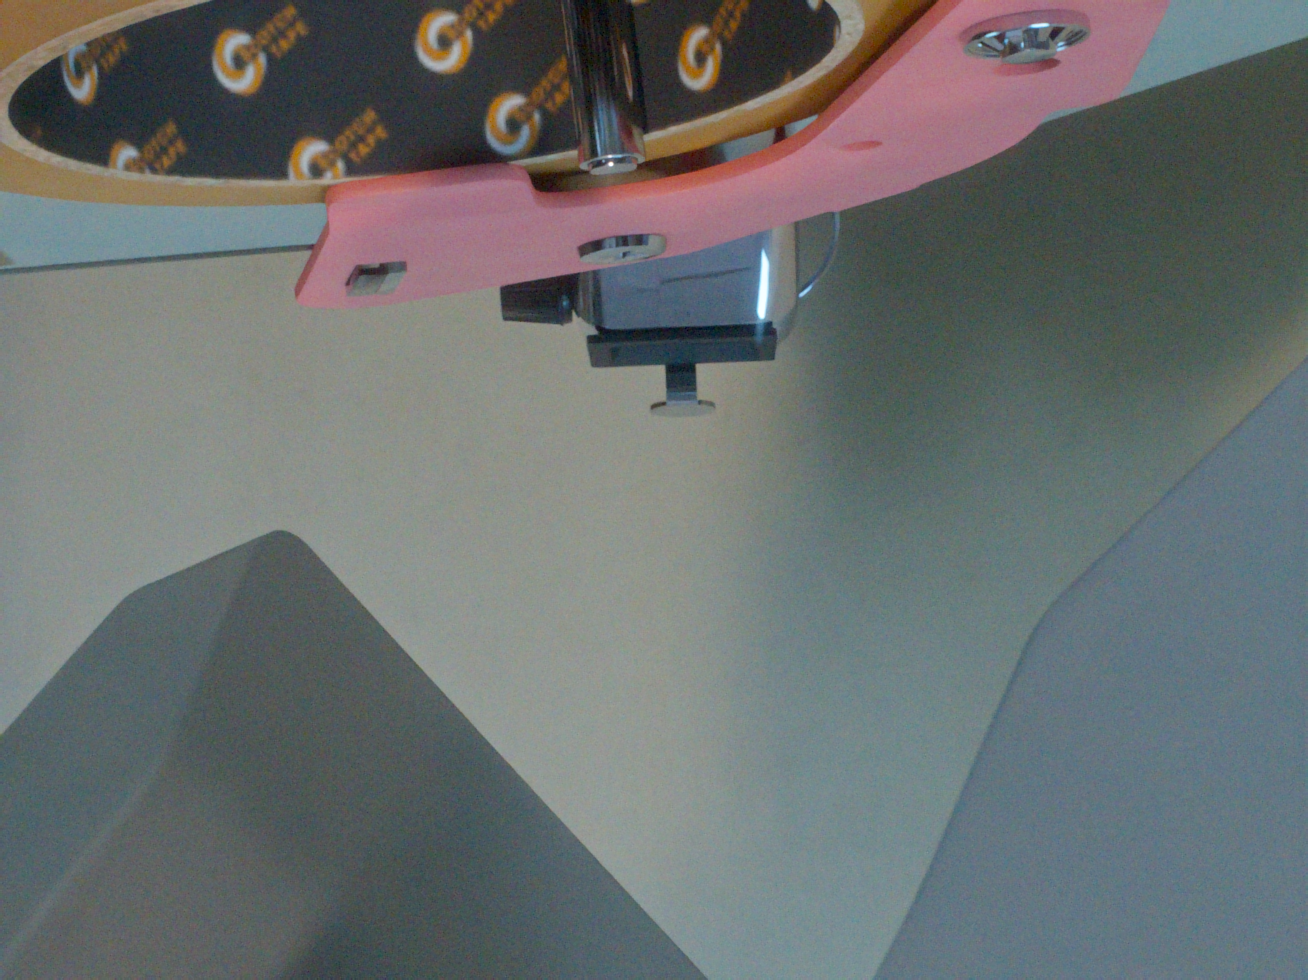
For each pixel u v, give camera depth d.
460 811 0.189
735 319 0.414
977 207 0.565
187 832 0.160
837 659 0.583
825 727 0.584
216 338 0.776
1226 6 0.427
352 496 0.719
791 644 0.594
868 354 0.585
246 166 0.284
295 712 0.175
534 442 0.665
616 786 0.632
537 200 0.295
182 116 0.280
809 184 0.300
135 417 0.804
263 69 0.287
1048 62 0.260
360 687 0.183
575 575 0.649
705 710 0.612
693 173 0.296
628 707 0.631
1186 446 0.520
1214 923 0.110
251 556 0.177
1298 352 0.503
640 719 0.628
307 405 0.739
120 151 0.273
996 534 0.553
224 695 0.168
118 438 0.811
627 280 0.411
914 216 0.578
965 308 0.565
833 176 0.298
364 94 0.290
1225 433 0.513
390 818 0.180
